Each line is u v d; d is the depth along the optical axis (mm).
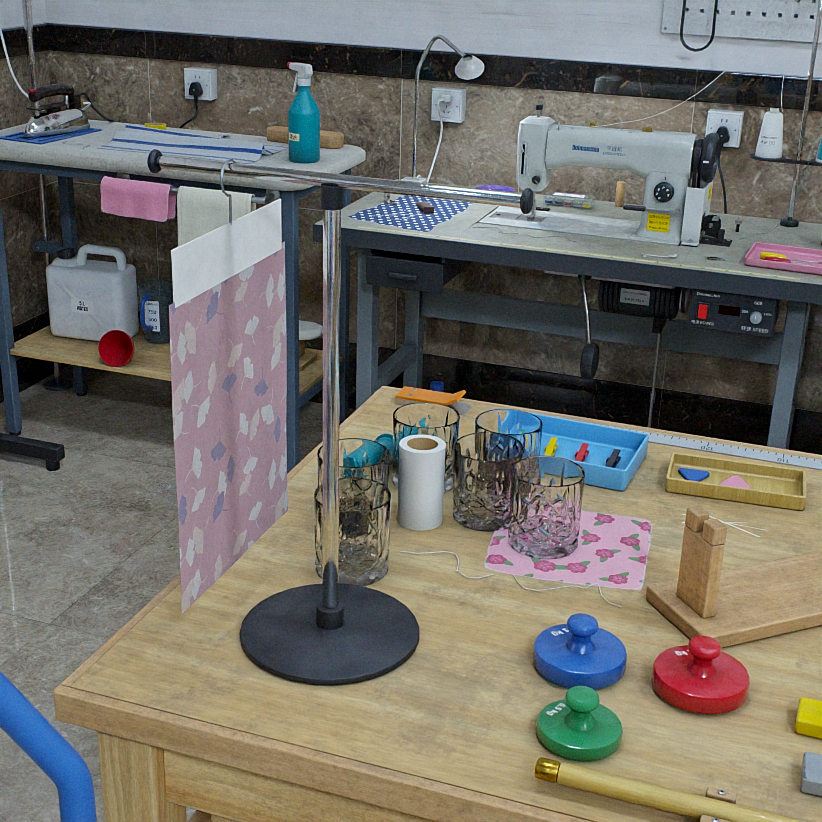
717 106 3243
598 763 1096
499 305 3359
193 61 3689
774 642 1282
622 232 2970
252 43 3606
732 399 3500
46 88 3366
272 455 1317
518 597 1349
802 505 1554
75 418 3792
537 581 1382
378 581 1372
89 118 3885
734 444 1742
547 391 3677
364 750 1103
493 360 3707
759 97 3191
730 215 3168
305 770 1100
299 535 1464
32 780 2269
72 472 3447
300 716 1146
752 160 3260
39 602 2826
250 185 3075
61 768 981
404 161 3585
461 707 1165
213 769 1191
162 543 3093
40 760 976
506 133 3456
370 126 3583
